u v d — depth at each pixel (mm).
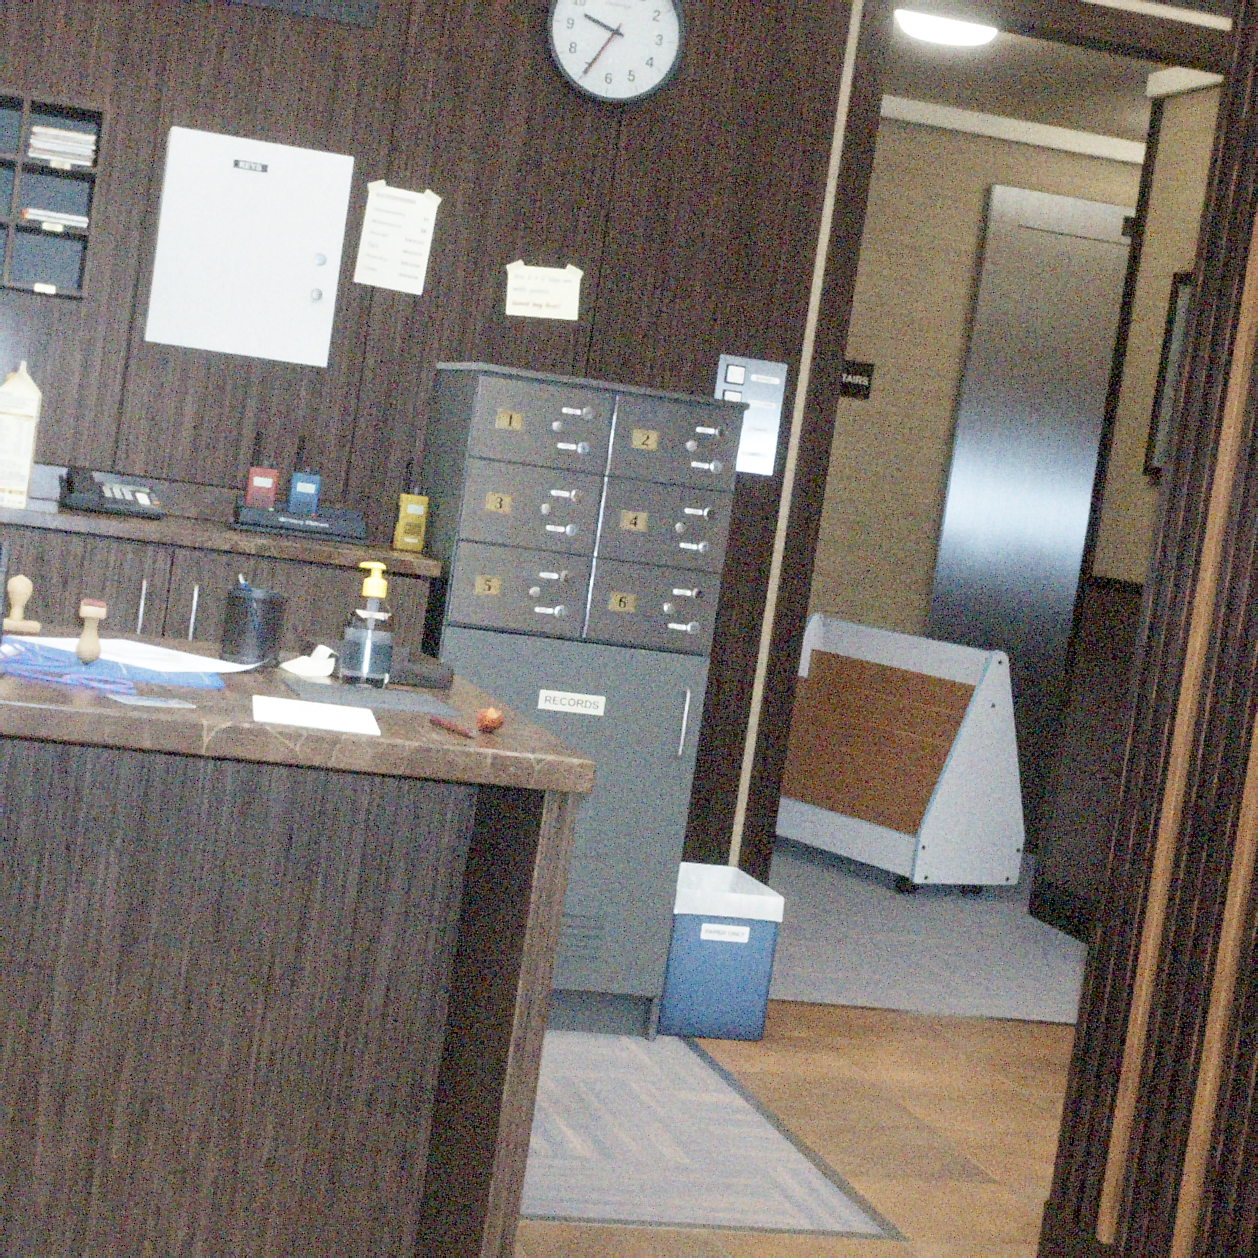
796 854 7689
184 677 3048
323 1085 3172
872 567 8200
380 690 3198
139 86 4905
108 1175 3113
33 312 4897
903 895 7191
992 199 8155
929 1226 3954
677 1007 5013
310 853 3137
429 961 3192
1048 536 8339
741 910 5026
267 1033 3146
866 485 8166
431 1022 3200
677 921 4994
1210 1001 3426
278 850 3126
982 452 8227
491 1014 2972
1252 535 3435
